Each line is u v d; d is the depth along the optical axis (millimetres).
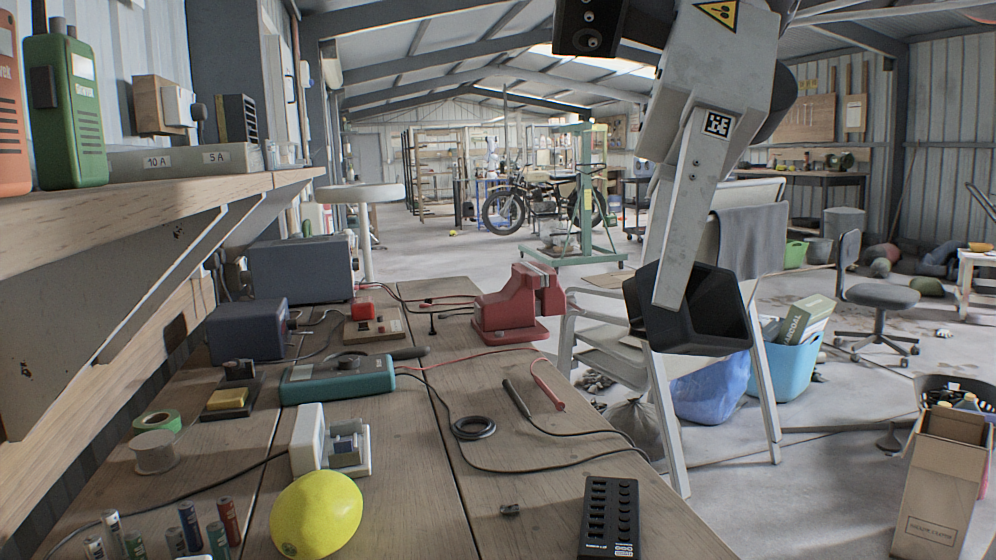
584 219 5546
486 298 1083
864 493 1839
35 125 359
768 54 300
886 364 2940
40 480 521
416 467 628
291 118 2160
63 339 461
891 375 2792
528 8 6327
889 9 391
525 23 7299
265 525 529
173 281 676
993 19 486
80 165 376
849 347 3233
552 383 842
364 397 823
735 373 2332
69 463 585
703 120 271
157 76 997
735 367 2336
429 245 7944
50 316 454
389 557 482
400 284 1569
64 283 452
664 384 1770
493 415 746
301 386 794
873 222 6379
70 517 530
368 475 611
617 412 2215
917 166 5705
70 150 369
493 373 891
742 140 306
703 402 2374
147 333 869
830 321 3739
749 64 297
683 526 504
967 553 1472
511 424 719
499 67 10396
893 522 1669
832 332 3516
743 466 2082
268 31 2415
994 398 2124
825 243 5419
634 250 6804
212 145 596
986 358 2896
